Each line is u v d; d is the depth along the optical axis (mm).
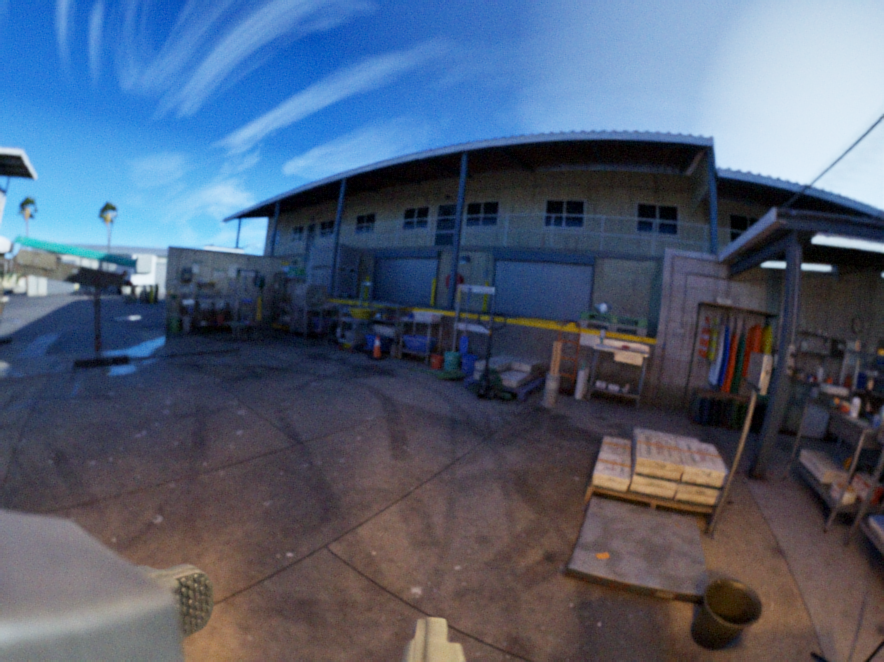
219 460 1928
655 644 836
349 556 1380
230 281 8004
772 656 501
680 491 1769
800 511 1480
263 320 9323
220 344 5972
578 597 1203
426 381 5220
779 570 1004
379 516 1769
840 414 1342
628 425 3800
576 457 2849
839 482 1259
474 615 1106
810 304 3275
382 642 902
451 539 1643
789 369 1971
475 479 2363
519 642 956
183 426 2239
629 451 2405
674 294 4558
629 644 871
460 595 1225
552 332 5645
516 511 1969
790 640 522
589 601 1169
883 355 1087
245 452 2151
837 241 1608
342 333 8353
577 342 5155
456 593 1236
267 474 1945
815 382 2947
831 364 3068
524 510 1984
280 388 3864
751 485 2064
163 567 847
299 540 1404
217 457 1958
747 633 700
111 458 1371
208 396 3073
